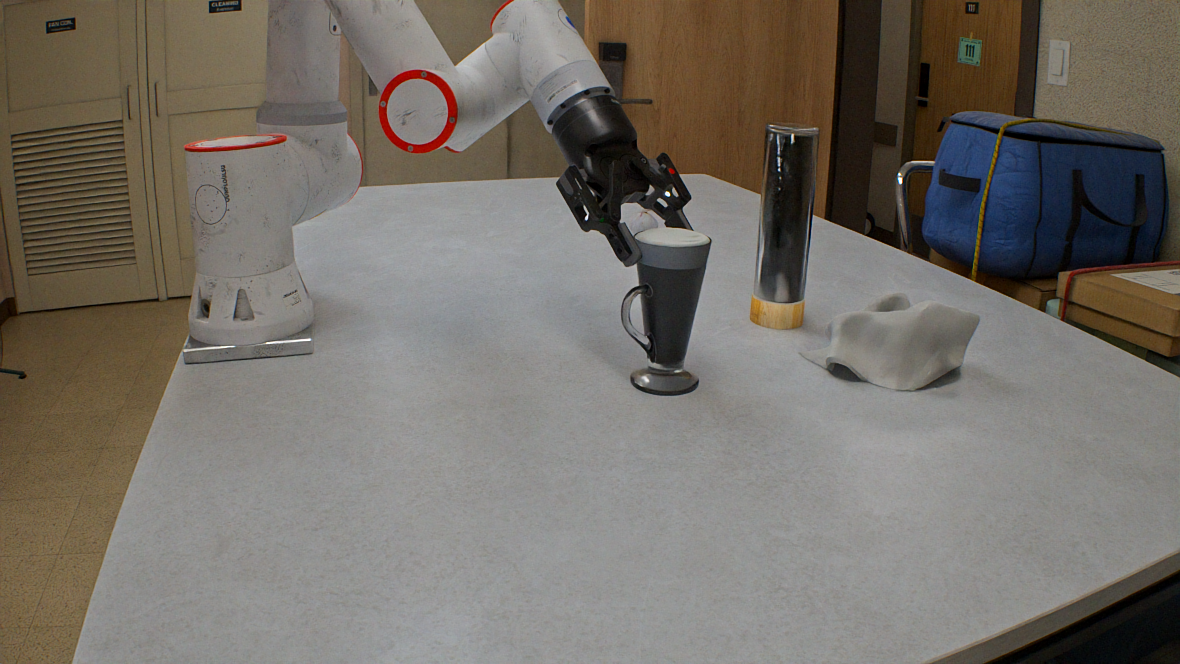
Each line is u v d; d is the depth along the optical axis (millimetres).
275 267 850
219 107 3548
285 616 458
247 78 3555
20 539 1802
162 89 3432
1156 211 1374
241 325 830
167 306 3669
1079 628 501
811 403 764
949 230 1405
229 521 552
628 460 658
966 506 580
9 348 3092
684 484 622
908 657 426
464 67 817
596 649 444
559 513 582
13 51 3129
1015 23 3729
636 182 785
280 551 522
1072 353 895
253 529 544
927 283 1170
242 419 709
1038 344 924
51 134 3319
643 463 653
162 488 587
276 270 852
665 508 589
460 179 4019
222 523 548
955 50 4227
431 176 3971
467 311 1008
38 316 3508
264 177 812
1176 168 1438
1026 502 580
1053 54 1732
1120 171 1326
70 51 3229
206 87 3507
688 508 589
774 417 735
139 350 3118
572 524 568
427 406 748
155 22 3314
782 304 952
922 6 4437
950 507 580
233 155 784
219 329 829
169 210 3630
